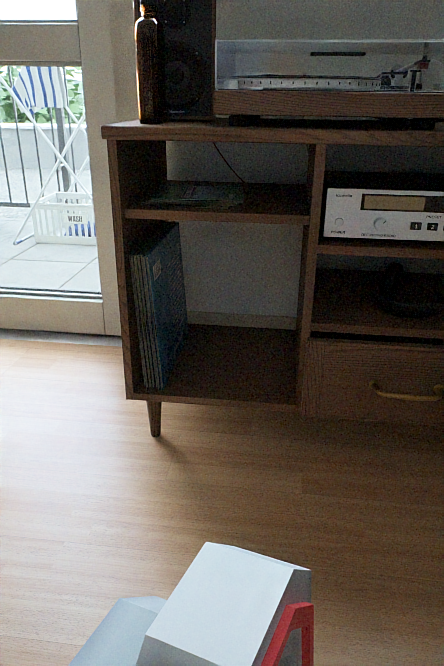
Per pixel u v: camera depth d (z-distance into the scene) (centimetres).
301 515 106.3
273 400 117.8
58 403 143.2
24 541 99.3
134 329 117.7
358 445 127.7
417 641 82.1
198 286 154.5
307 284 104.6
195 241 149.1
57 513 106.0
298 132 92.2
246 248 148.1
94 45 144.0
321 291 127.7
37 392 148.3
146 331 116.1
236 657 10.9
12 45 146.5
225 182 137.5
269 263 149.1
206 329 152.5
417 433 132.5
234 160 138.8
